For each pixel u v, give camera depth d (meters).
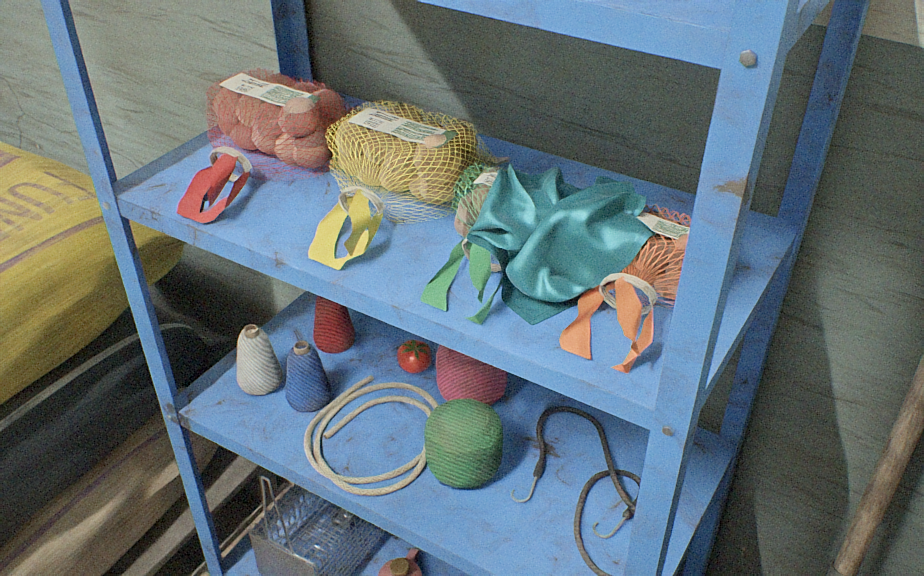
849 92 1.017
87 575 1.589
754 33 0.618
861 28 0.948
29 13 1.746
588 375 0.904
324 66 1.416
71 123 1.877
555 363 0.918
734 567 1.555
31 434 1.381
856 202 1.083
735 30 0.624
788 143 1.088
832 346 1.211
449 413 1.274
